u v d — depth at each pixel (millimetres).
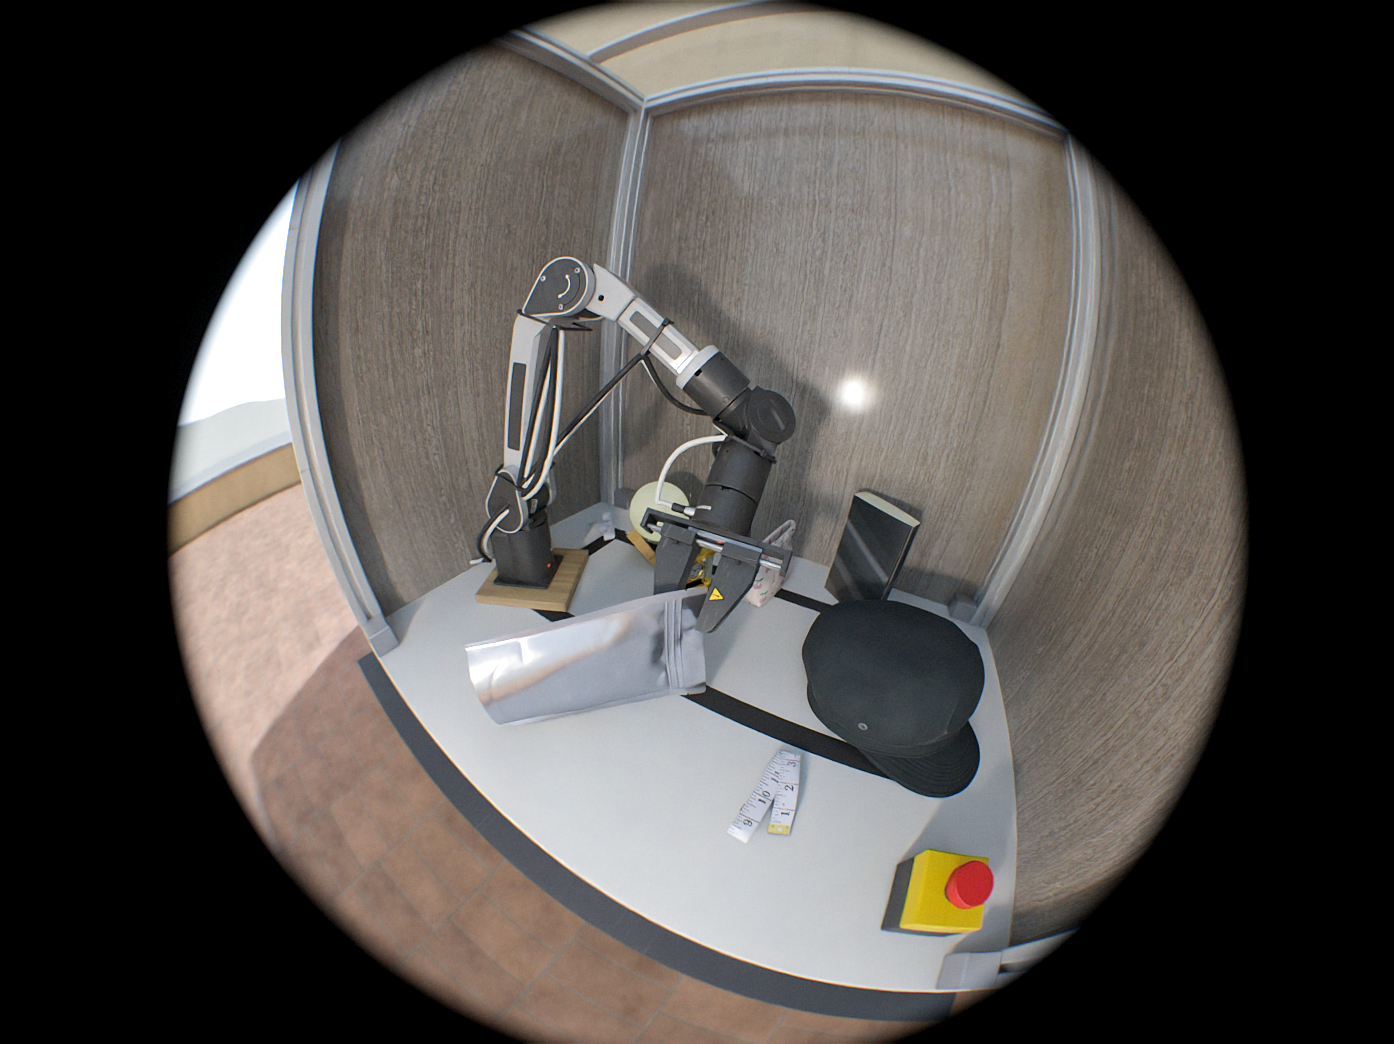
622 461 758
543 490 457
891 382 466
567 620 264
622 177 445
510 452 390
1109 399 233
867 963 117
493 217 315
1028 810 196
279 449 2077
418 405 354
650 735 318
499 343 432
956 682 250
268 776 367
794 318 490
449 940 314
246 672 609
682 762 295
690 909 172
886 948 126
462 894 453
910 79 167
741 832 226
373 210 167
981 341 373
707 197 445
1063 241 222
